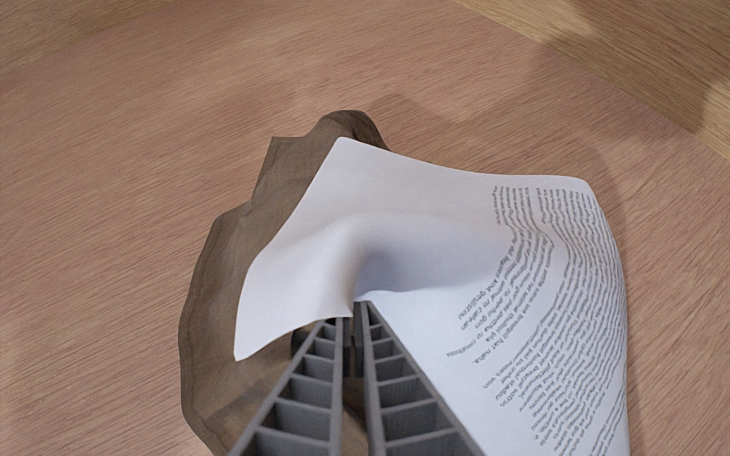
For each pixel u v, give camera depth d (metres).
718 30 0.325
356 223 0.142
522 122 0.423
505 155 0.394
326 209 0.243
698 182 0.356
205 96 0.495
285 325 0.124
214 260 0.334
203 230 0.363
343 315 0.122
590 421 0.182
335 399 0.081
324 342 0.107
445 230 0.158
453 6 0.606
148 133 0.459
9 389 0.276
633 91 0.441
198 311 0.307
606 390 0.189
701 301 0.281
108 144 0.454
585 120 0.420
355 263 0.136
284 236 0.209
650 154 0.383
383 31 0.564
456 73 0.486
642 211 0.340
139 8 0.684
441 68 0.495
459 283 0.158
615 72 0.450
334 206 0.246
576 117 0.424
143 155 0.435
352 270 0.134
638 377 0.253
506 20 0.552
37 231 0.379
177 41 0.602
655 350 0.263
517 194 0.278
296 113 0.457
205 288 0.322
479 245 0.164
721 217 0.328
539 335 0.174
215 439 0.252
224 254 0.323
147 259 0.347
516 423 0.171
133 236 0.364
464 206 0.264
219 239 0.351
